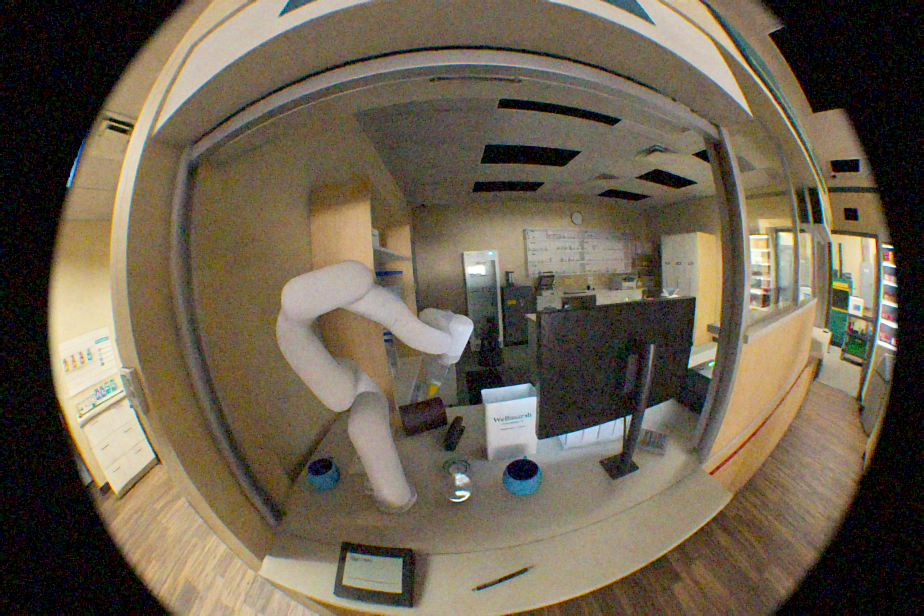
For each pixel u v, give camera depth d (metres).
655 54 0.168
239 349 0.524
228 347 0.407
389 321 0.561
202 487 0.200
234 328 0.510
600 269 5.093
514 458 0.693
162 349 0.200
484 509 0.505
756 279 3.684
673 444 0.566
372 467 0.469
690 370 0.712
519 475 0.610
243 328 0.552
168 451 0.164
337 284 0.414
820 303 0.674
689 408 0.698
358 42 0.182
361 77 0.234
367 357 1.130
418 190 3.576
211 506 0.198
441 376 0.753
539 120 1.742
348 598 0.216
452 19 0.171
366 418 0.454
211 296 0.357
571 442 0.702
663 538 0.280
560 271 4.847
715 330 0.470
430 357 2.460
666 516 0.335
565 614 0.490
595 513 0.427
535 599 0.240
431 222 4.626
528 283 5.004
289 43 0.126
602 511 0.427
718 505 0.273
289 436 0.688
